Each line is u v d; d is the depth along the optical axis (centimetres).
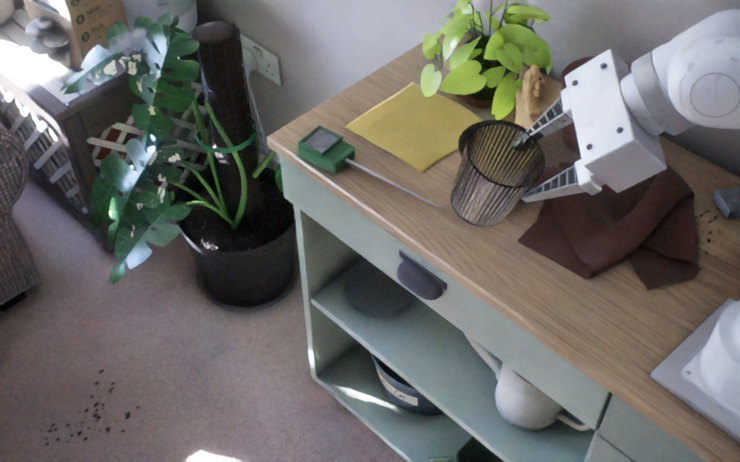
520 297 114.0
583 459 145.3
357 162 132.0
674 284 115.2
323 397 202.3
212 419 198.7
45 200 247.3
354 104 141.3
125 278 227.4
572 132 130.2
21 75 205.0
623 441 113.6
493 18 140.4
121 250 175.7
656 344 108.7
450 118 138.3
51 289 225.2
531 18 135.1
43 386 205.2
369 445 193.8
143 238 174.9
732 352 97.4
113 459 192.2
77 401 202.3
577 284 115.4
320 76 201.5
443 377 156.5
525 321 111.6
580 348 108.4
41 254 233.4
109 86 201.8
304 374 206.6
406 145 134.0
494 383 155.5
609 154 76.7
